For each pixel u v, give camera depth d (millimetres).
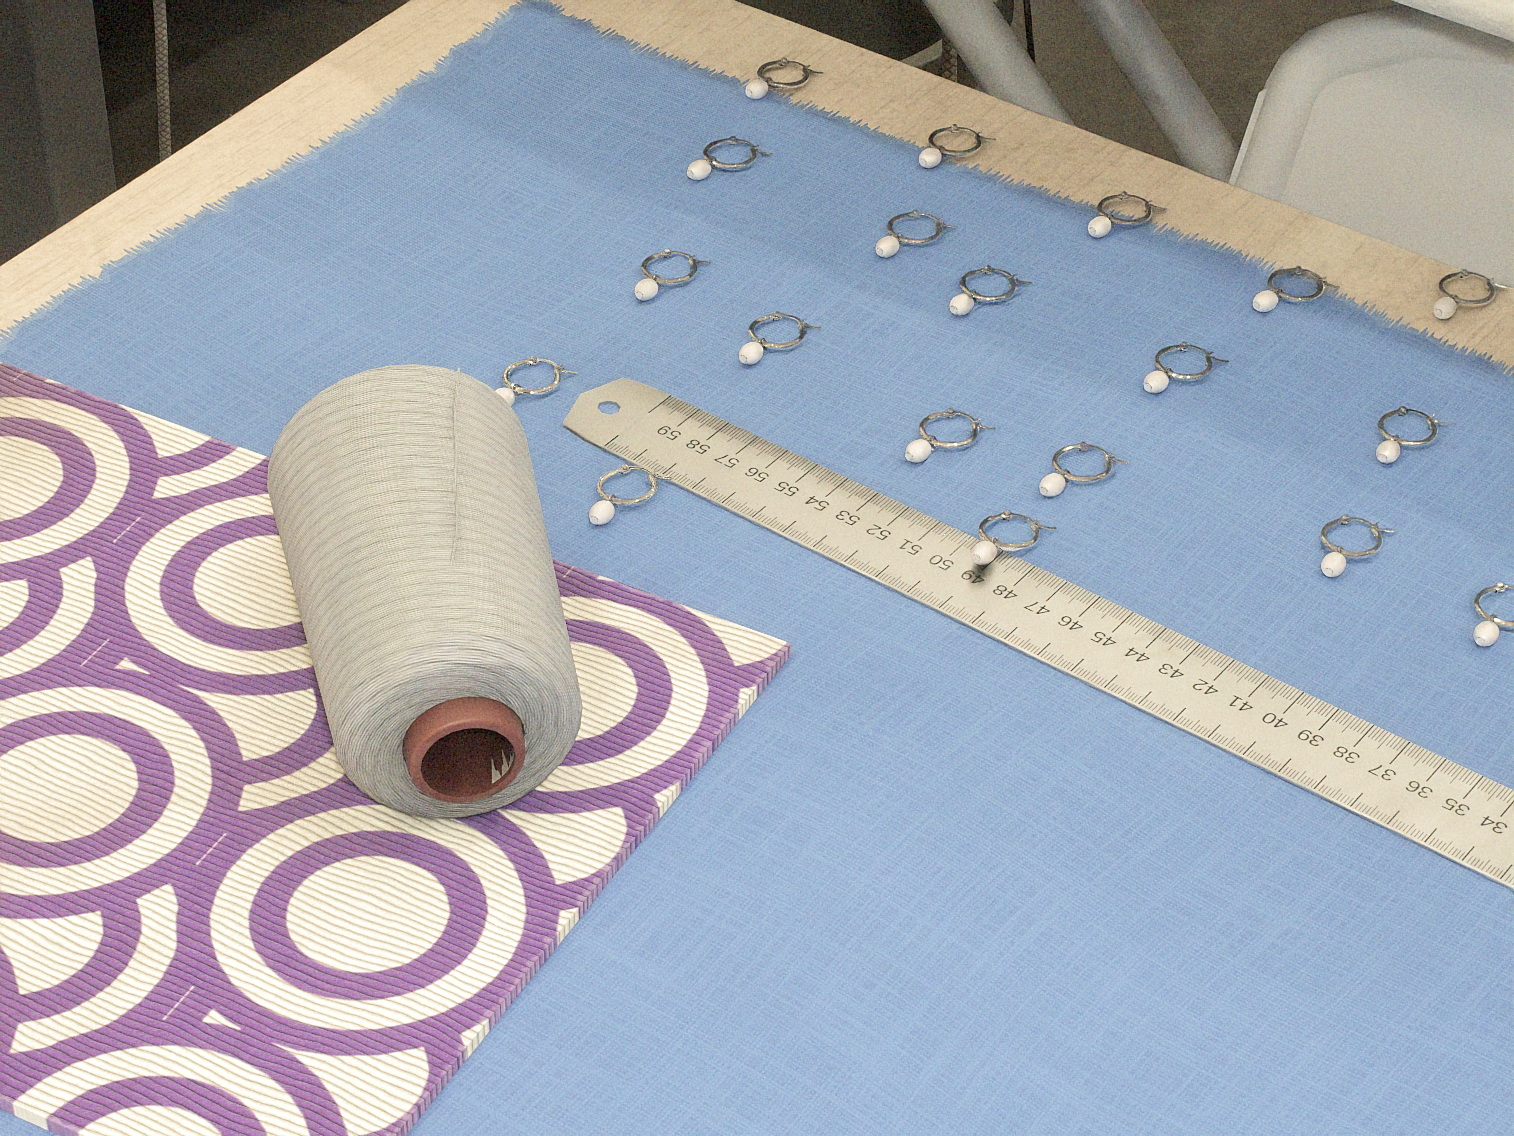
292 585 841
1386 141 1070
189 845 810
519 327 977
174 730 840
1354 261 1008
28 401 941
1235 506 919
